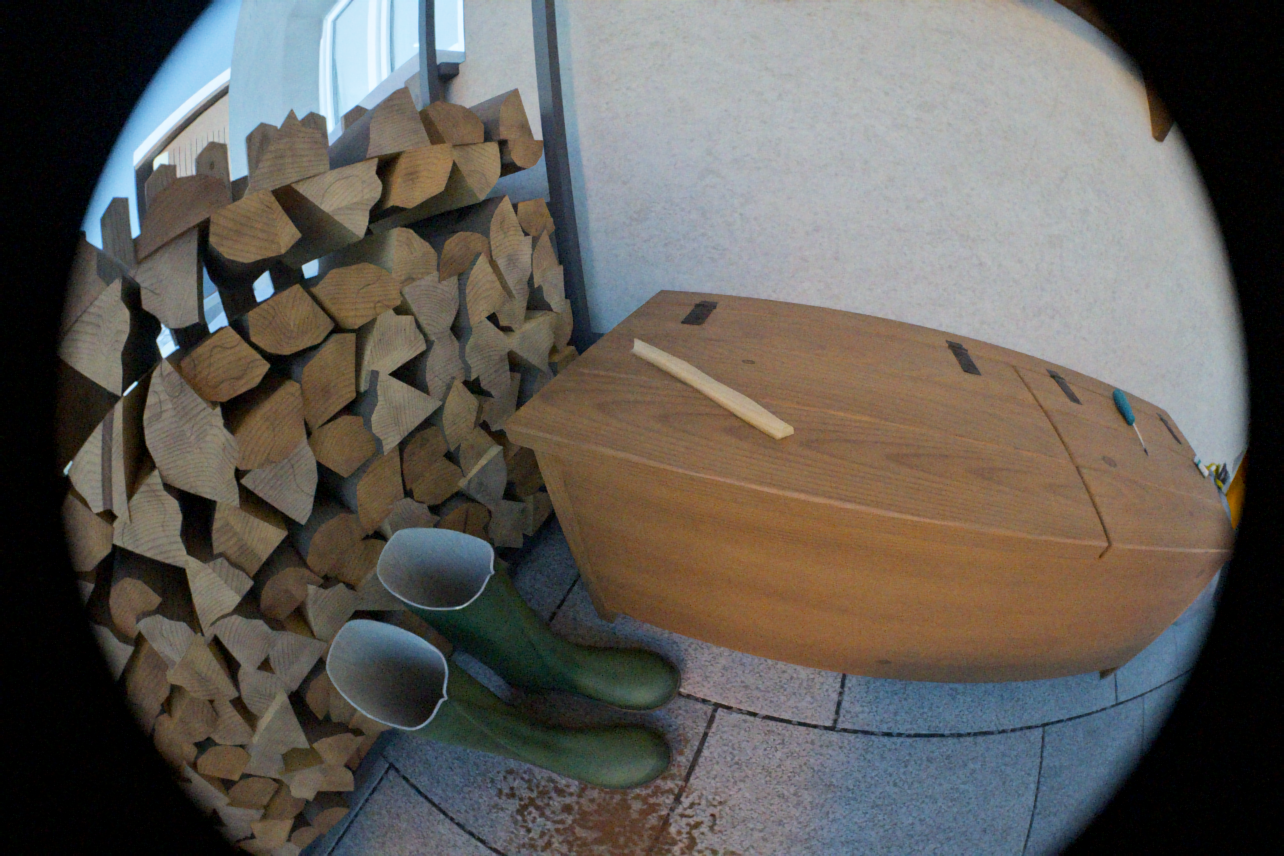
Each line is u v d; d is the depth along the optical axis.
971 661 0.305
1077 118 0.152
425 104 0.507
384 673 0.263
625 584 0.477
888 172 0.405
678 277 0.653
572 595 0.656
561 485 0.395
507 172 0.480
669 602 0.460
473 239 0.420
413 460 0.403
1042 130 0.217
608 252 0.677
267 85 0.639
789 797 0.320
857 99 0.358
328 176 0.223
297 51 0.557
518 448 0.590
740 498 0.276
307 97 0.770
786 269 0.566
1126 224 0.180
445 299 0.406
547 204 0.567
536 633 0.383
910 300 0.498
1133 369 0.277
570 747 0.360
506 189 0.671
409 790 0.301
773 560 0.327
